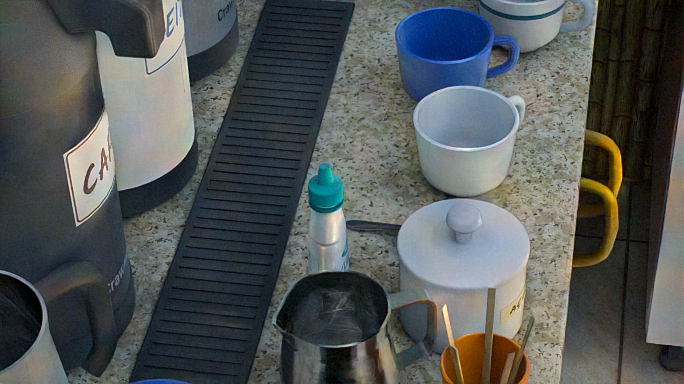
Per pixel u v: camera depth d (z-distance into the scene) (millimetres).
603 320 2361
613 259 2461
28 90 930
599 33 2425
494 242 1067
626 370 2284
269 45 1366
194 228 1189
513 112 1193
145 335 1112
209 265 1158
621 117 2521
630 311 2374
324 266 1077
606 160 2583
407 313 1090
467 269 1050
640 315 2367
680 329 2157
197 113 1302
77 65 952
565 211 1199
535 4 1300
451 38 1314
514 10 1306
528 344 1096
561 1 1315
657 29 2401
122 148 1159
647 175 2588
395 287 1142
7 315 948
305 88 1318
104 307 961
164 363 1083
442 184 1192
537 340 1098
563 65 1340
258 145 1260
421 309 1071
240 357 1088
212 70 1333
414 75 1263
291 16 1398
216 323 1111
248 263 1158
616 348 2318
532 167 1239
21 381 878
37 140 955
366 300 1034
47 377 900
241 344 1097
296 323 1041
